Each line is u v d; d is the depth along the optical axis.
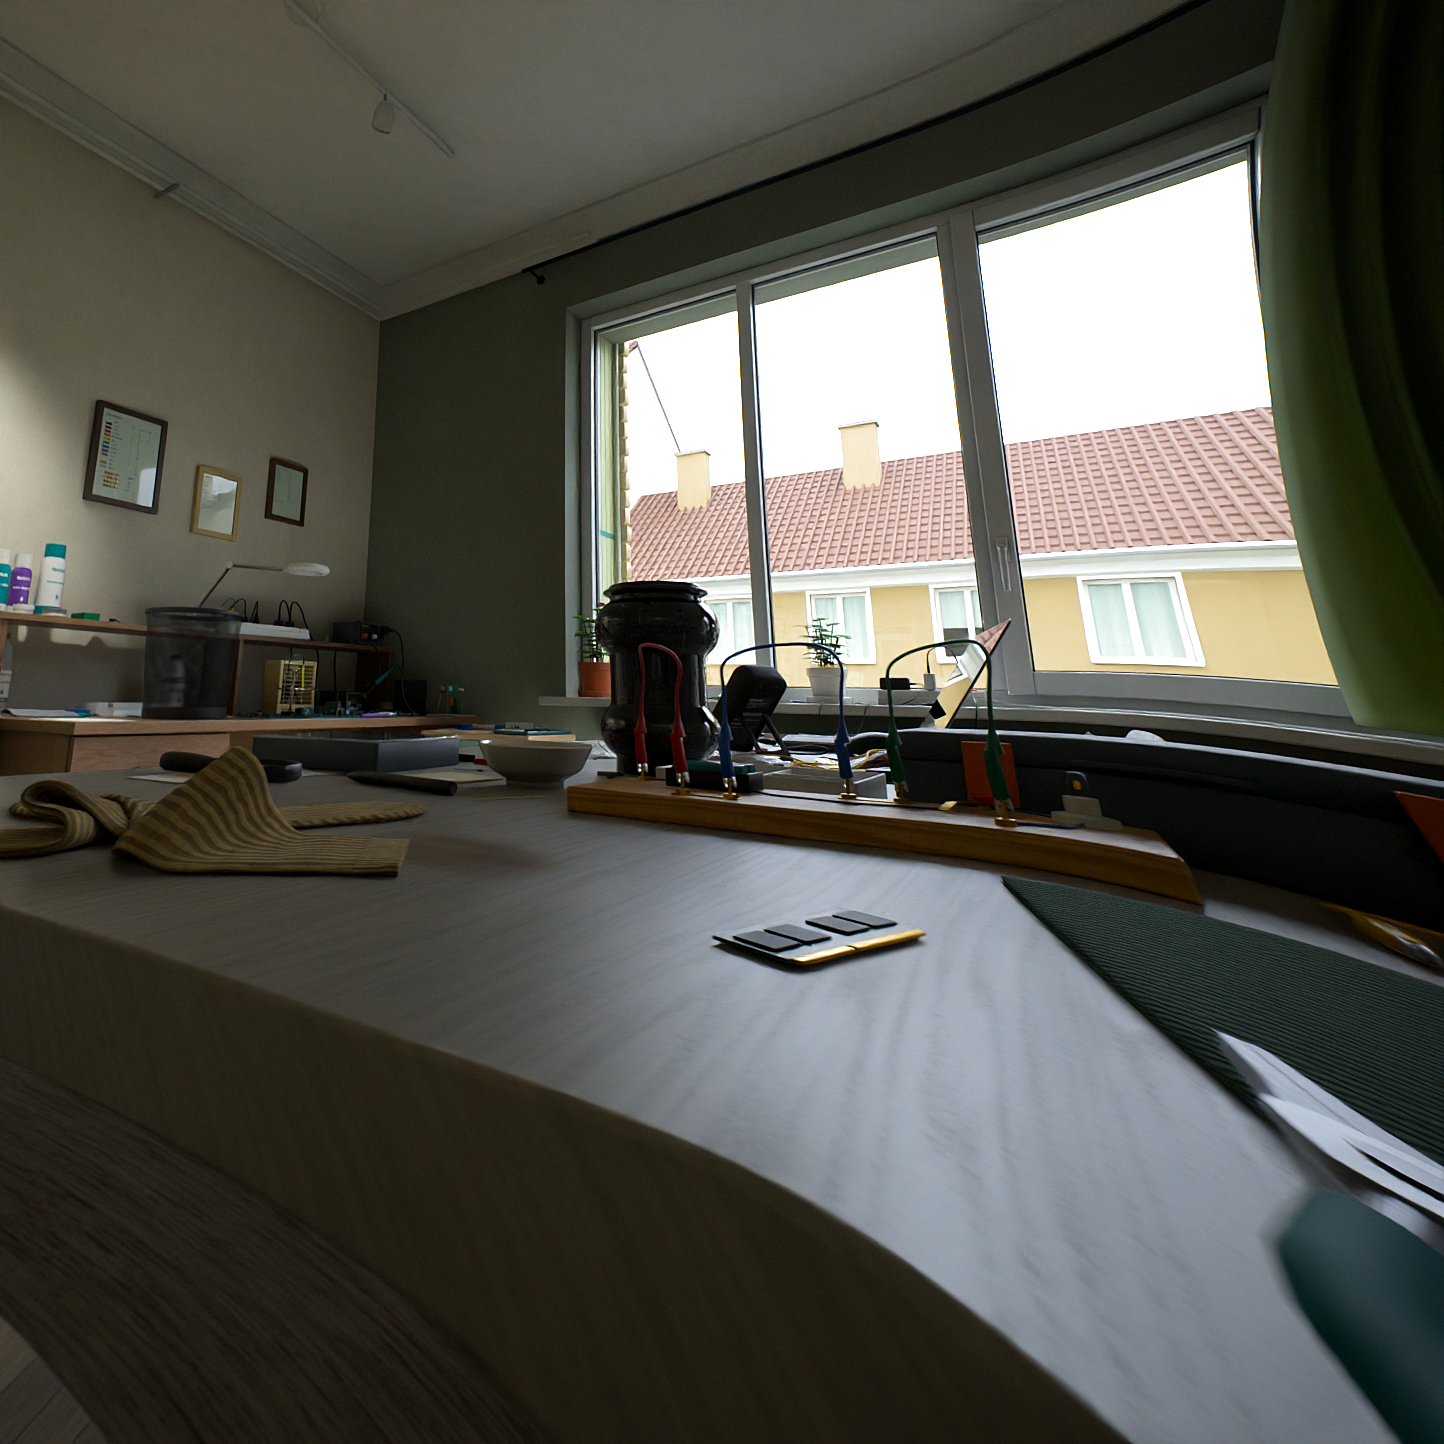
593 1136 0.139
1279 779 0.434
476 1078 0.155
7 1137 0.313
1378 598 1.752
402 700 2.923
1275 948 0.296
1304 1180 0.167
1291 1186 0.164
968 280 2.429
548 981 0.203
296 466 3.249
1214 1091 0.187
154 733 1.944
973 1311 0.113
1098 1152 0.152
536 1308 0.141
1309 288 1.861
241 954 0.219
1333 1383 0.128
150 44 2.403
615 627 0.825
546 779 0.640
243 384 3.105
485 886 0.306
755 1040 0.171
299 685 2.816
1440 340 1.790
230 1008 0.197
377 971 0.208
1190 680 1.983
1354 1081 0.205
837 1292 0.118
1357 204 1.873
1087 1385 0.111
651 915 0.270
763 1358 0.123
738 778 0.518
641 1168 0.134
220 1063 0.195
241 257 3.175
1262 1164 0.167
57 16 2.332
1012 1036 0.187
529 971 0.210
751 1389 0.123
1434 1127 0.197
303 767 0.798
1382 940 0.353
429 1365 0.200
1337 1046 0.223
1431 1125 0.198
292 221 3.258
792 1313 0.121
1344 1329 0.117
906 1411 0.115
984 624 2.247
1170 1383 0.116
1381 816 0.422
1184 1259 0.135
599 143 2.767
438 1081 0.159
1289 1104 0.166
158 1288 0.254
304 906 0.271
